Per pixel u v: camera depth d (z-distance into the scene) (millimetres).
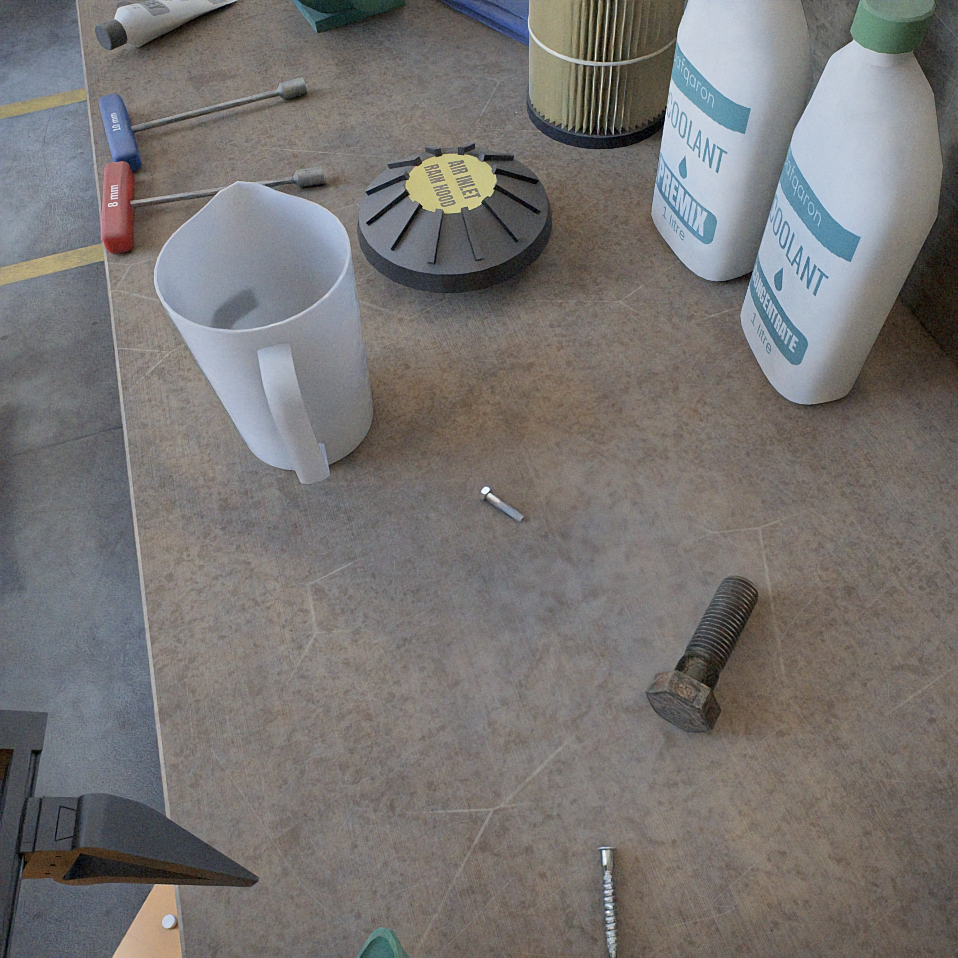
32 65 2424
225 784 483
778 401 611
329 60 865
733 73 541
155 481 597
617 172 753
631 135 764
